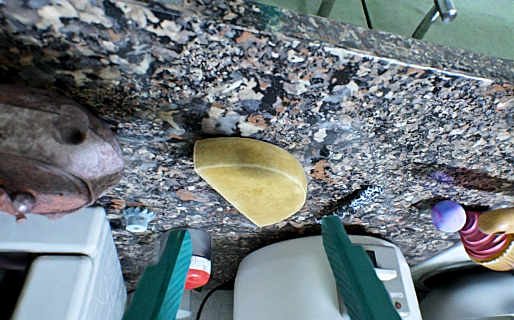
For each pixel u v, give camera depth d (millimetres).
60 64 221
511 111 287
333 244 217
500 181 388
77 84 236
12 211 223
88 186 245
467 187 396
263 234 478
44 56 216
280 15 224
